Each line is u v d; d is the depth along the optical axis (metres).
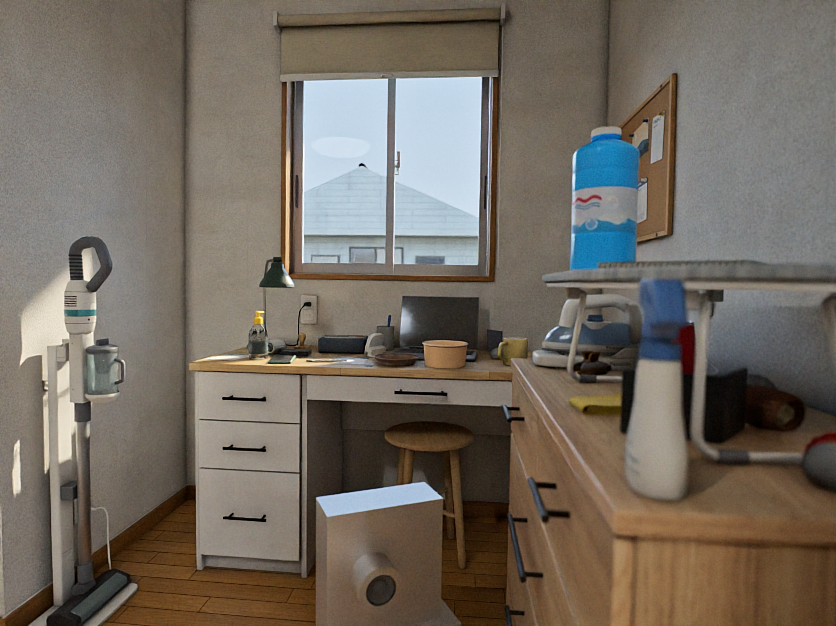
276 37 2.165
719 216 1.134
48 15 1.465
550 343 1.192
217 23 2.186
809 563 0.417
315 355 1.887
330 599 1.033
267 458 1.668
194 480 2.282
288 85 2.180
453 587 1.651
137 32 1.873
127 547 1.859
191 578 1.673
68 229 1.566
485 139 2.219
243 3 2.172
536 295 2.111
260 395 1.661
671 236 1.396
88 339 1.472
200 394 1.680
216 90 2.199
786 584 0.420
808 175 0.839
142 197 1.930
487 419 2.103
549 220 2.093
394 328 2.083
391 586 1.023
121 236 1.815
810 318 0.829
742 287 0.485
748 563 0.422
